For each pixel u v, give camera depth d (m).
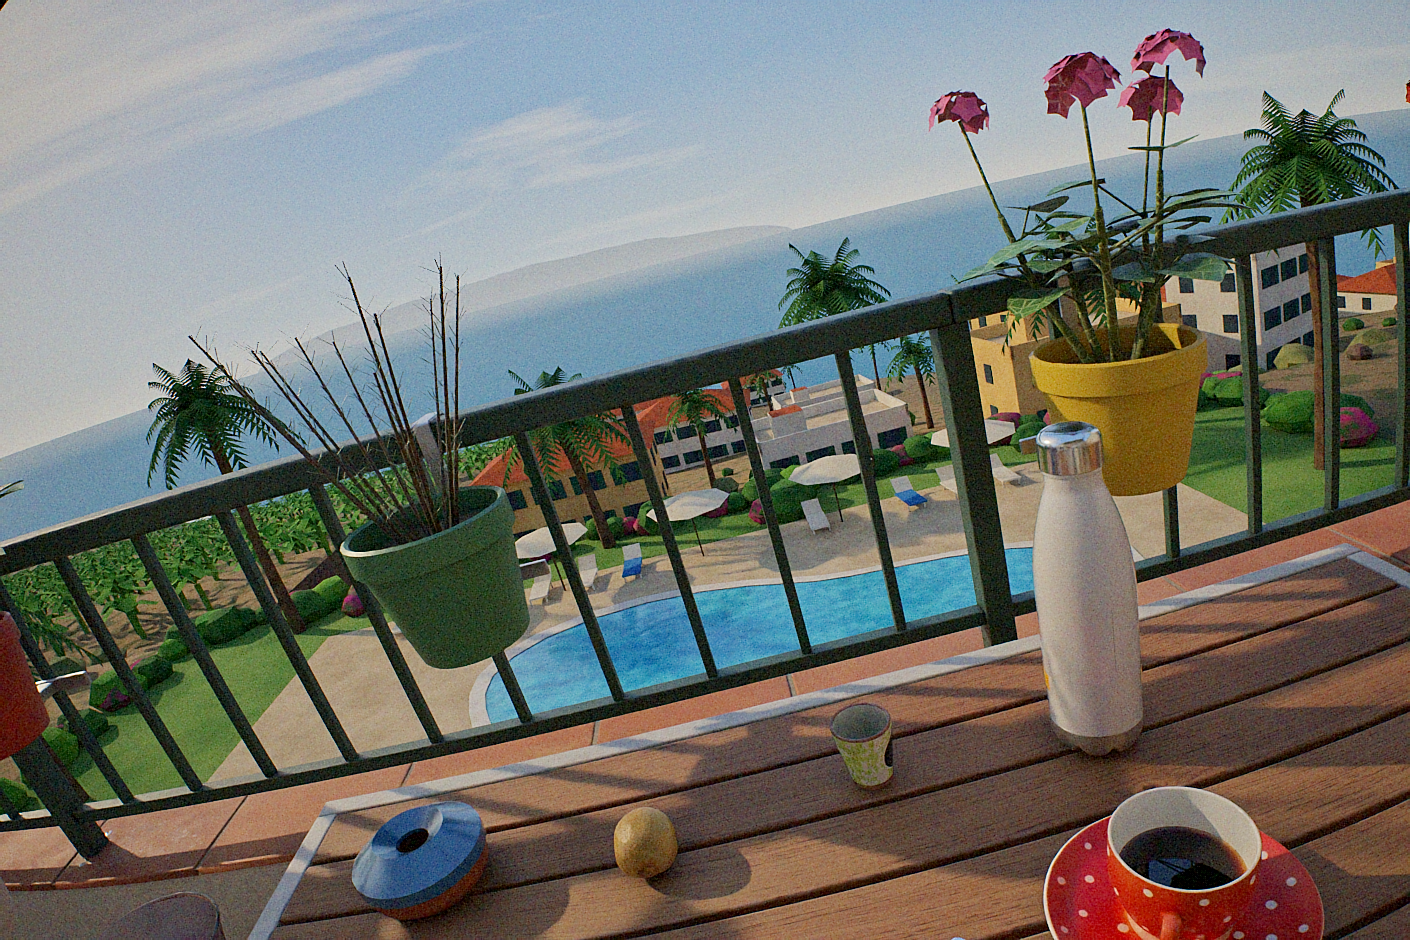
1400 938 0.334
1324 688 0.542
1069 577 0.498
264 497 0.729
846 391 0.753
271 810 0.903
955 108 0.610
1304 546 0.905
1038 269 0.620
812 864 0.523
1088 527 0.486
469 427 0.722
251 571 0.769
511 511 0.673
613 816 0.621
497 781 0.709
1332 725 0.504
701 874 0.538
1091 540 0.486
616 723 0.927
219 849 0.841
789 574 0.813
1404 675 0.524
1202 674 0.602
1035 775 0.549
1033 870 0.469
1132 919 0.390
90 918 0.838
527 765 0.721
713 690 0.847
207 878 0.821
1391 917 0.350
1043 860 0.474
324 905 0.583
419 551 0.593
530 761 0.726
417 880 0.531
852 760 0.568
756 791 0.610
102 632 0.781
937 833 0.521
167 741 0.830
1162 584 0.918
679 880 0.537
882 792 0.575
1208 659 0.617
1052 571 0.506
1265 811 0.455
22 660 0.711
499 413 0.720
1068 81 0.486
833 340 0.720
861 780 0.577
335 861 0.644
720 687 0.847
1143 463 0.634
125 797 0.852
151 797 0.856
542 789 0.678
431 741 0.849
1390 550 0.839
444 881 0.536
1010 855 0.486
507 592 0.661
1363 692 0.523
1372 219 0.715
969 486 0.784
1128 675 0.517
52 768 0.847
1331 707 0.521
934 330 0.740
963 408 0.756
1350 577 0.662
